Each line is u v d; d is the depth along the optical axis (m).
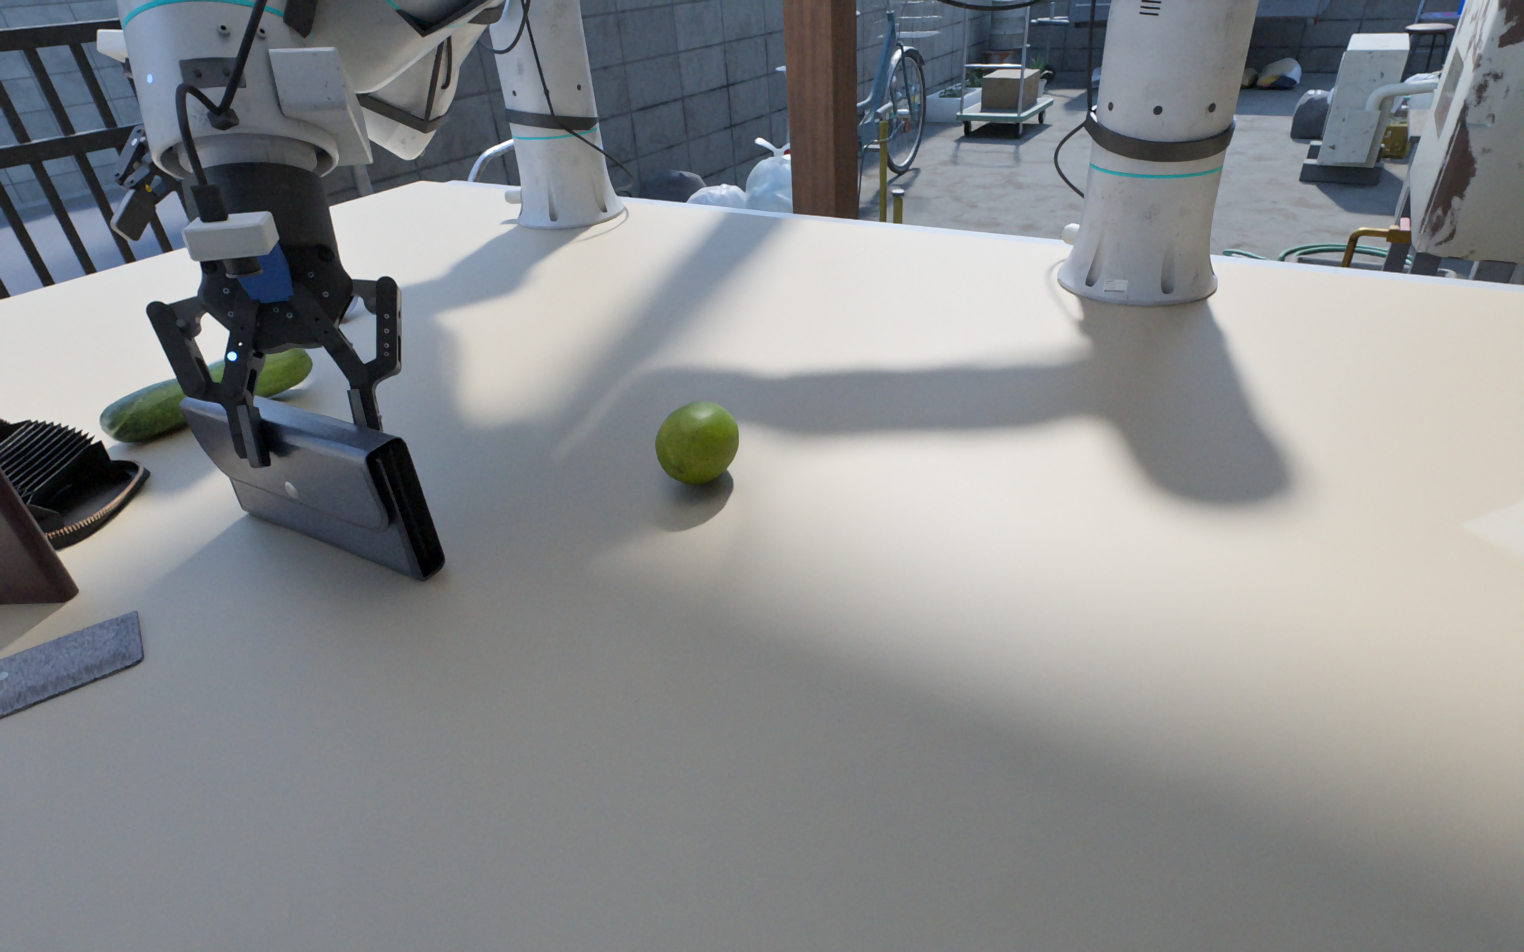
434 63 0.833
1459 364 0.703
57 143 2.124
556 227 1.227
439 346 0.874
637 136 3.969
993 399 0.700
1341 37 7.131
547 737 0.424
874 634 0.472
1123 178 0.817
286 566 0.561
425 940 0.339
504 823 0.383
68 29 2.090
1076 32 8.108
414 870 0.365
